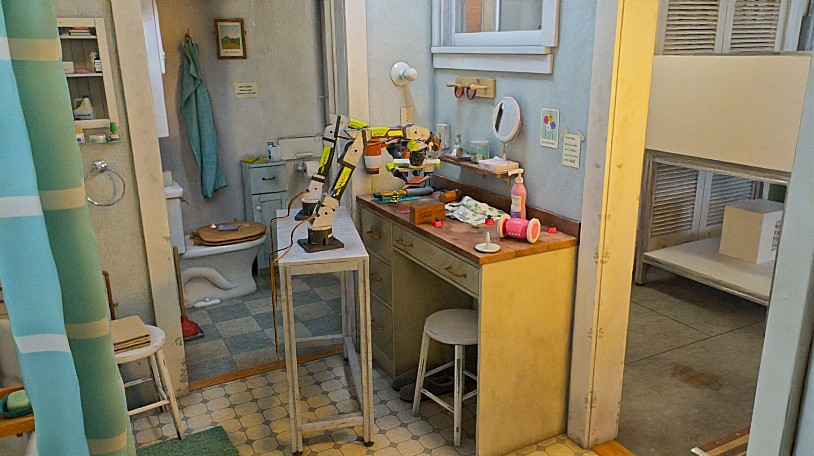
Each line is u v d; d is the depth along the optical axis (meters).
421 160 2.509
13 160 1.086
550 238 2.386
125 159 2.603
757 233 3.835
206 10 4.069
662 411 2.781
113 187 2.608
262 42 4.278
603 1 2.106
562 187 2.444
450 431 2.654
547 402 2.545
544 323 2.428
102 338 1.244
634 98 2.180
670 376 3.067
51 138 1.112
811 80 0.321
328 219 2.401
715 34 4.324
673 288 4.143
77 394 1.201
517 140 2.650
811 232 0.331
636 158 2.256
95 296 1.212
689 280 4.277
